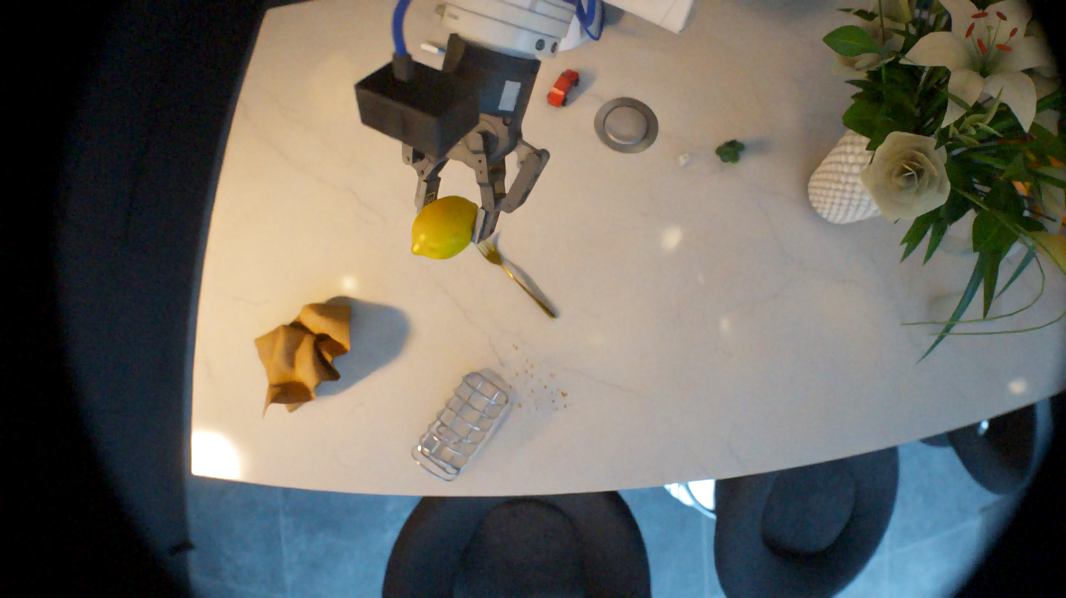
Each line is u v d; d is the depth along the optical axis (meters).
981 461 0.613
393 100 0.235
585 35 0.779
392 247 0.677
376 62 0.774
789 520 0.821
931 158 0.356
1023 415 0.761
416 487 0.581
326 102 0.748
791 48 0.806
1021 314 0.665
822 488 0.839
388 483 0.581
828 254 0.690
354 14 0.808
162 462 1.217
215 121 1.690
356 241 0.679
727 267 0.680
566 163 0.722
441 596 0.699
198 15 1.469
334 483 0.577
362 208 0.694
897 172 0.378
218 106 1.703
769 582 0.688
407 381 0.622
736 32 0.811
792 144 0.744
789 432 0.612
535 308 0.657
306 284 0.657
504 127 0.330
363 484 0.579
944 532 1.336
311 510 1.348
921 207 0.370
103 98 1.043
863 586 1.291
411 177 0.710
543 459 0.598
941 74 0.411
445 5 0.281
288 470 0.578
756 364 0.639
